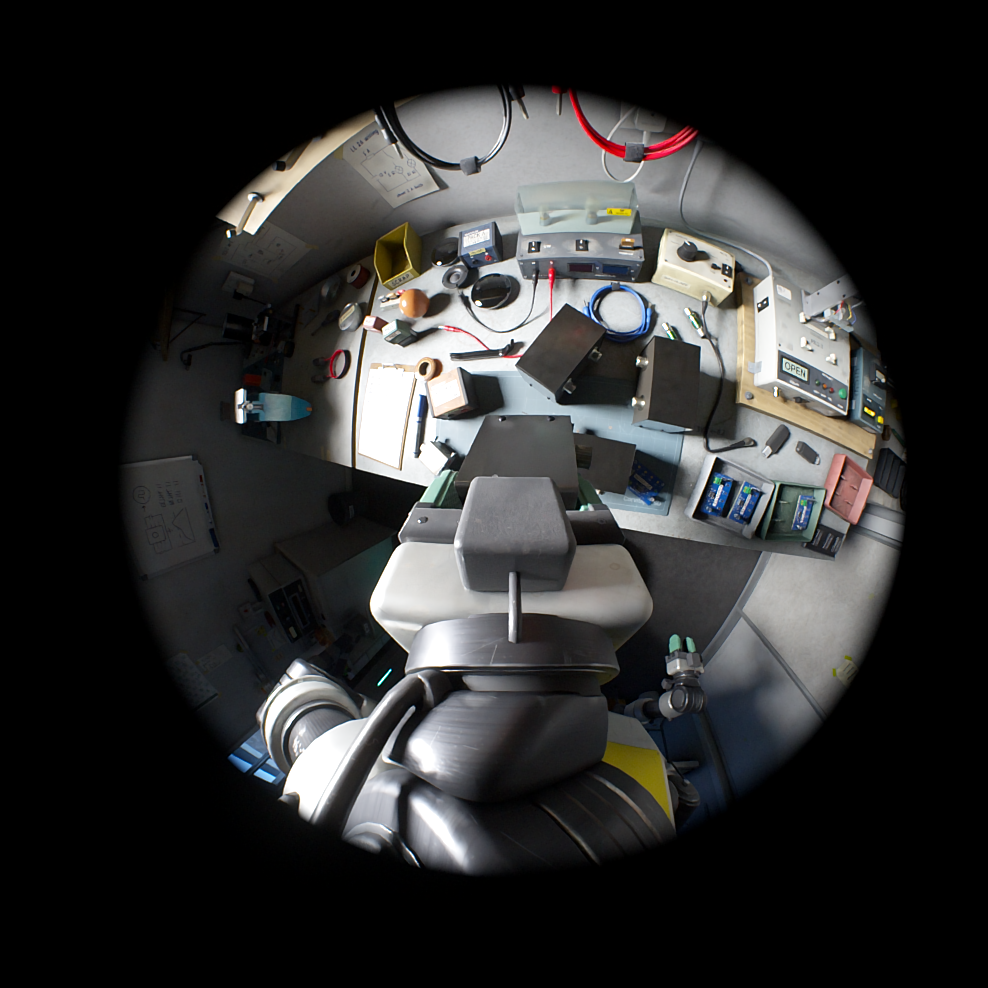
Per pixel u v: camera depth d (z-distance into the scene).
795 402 0.187
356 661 1.182
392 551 1.664
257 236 0.184
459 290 0.333
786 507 0.241
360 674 0.691
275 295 0.433
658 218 0.213
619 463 0.251
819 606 0.448
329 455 0.504
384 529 1.612
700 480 0.281
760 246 0.158
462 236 0.266
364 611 1.357
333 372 0.452
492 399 0.356
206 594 0.558
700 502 0.294
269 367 0.560
